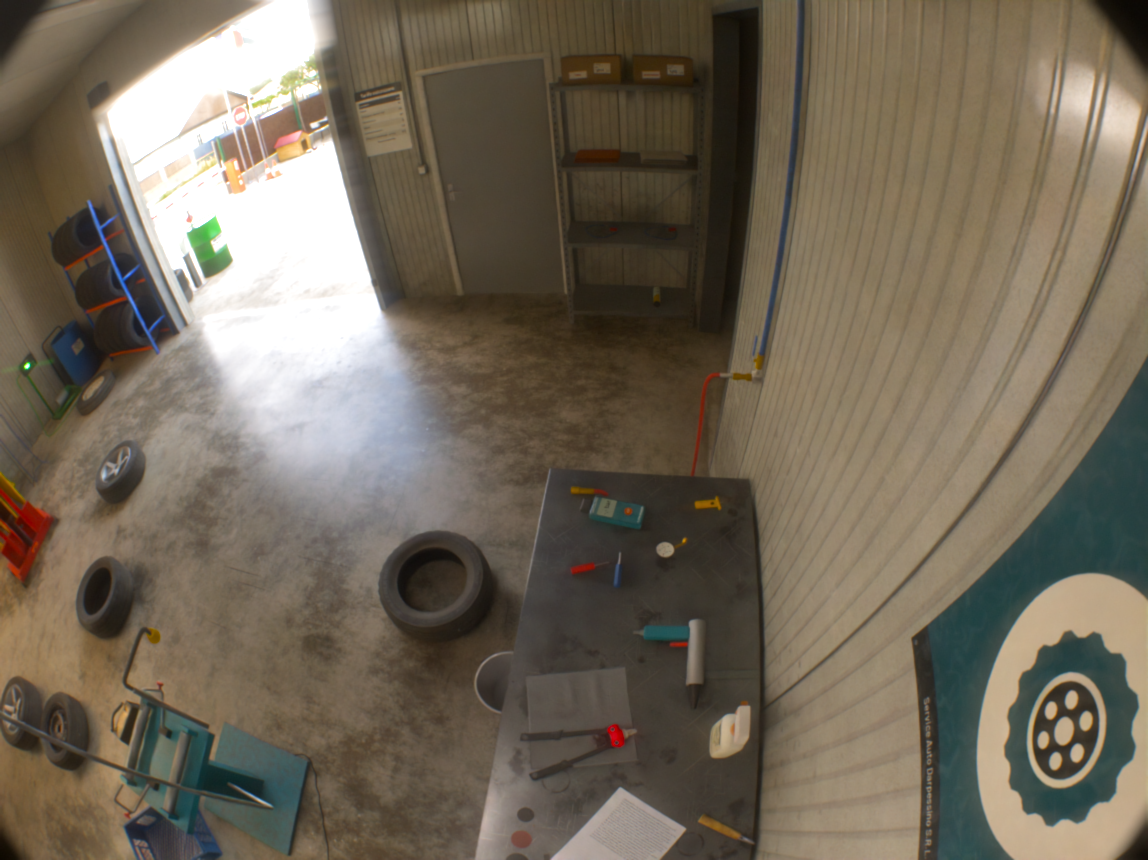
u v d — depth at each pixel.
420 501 2.818
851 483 0.836
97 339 4.219
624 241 3.319
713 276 3.325
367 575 2.502
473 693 2.063
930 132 0.439
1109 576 0.193
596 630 1.369
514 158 3.299
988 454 0.412
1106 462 0.213
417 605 2.378
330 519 2.762
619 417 3.156
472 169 3.392
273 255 5.823
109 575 2.440
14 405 3.319
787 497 1.264
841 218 0.837
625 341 3.674
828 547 0.925
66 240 3.055
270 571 2.522
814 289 1.054
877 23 0.463
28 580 2.331
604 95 2.842
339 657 2.179
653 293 3.830
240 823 1.466
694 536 1.552
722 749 0.976
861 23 0.514
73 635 2.063
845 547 0.834
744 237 3.531
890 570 0.638
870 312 0.749
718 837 0.925
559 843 0.955
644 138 3.061
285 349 4.061
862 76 0.588
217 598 2.386
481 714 1.993
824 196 0.916
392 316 4.192
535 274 4.081
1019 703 0.269
